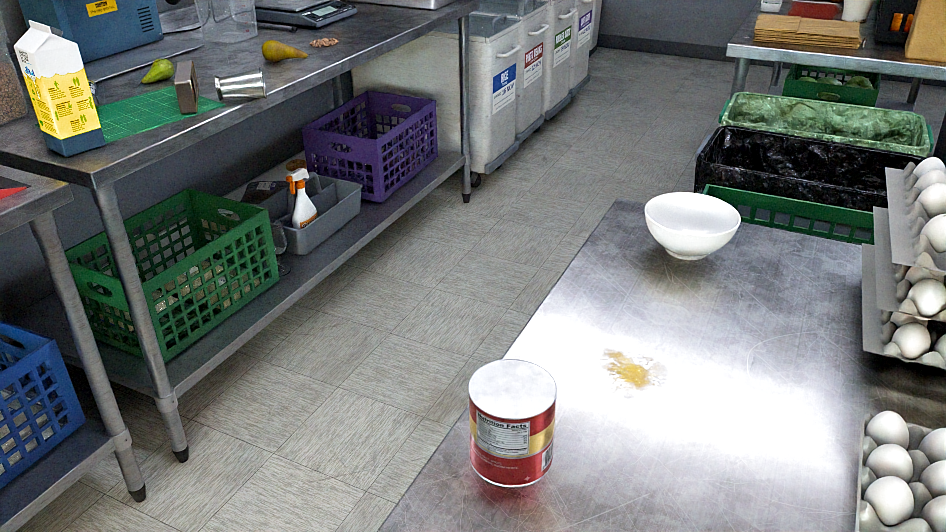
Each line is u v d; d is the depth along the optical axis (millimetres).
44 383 1773
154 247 2429
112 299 1923
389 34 2422
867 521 701
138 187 2564
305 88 2047
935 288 880
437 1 2702
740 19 5017
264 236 2216
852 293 1093
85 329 1600
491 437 754
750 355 970
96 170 1504
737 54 2290
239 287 2169
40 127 1577
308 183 2780
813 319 1038
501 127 3355
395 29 2479
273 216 2631
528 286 2731
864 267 1107
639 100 4499
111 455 2023
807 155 1966
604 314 1053
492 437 753
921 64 2084
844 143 1919
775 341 995
